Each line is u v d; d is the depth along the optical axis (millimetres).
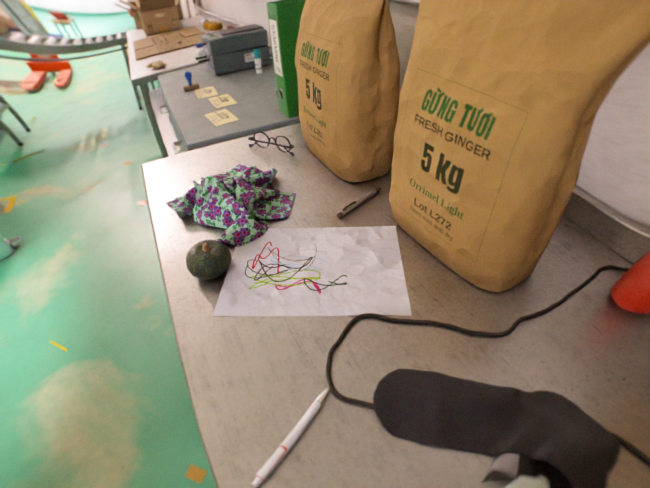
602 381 414
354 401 421
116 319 1611
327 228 675
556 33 340
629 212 576
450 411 402
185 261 627
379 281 567
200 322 527
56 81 4985
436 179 514
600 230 598
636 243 544
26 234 2163
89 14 13277
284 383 449
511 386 426
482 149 428
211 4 2873
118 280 1801
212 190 687
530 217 430
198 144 995
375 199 738
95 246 2019
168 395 1326
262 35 1436
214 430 408
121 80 4859
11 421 1259
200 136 1017
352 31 597
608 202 606
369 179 789
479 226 478
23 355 1465
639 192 553
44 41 3303
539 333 479
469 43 424
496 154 414
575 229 636
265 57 1499
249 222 649
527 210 424
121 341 1518
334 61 647
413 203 586
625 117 538
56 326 1583
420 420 400
